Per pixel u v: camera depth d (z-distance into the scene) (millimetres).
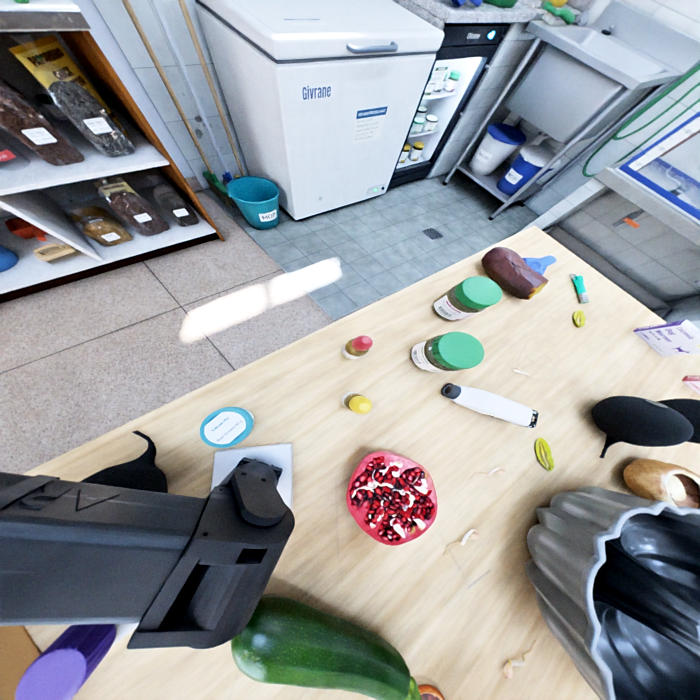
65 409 937
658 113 1223
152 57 829
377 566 249
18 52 603
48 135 699
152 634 111
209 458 262
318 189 1300
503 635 243
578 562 210
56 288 1111
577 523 236
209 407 282
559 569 218
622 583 232
